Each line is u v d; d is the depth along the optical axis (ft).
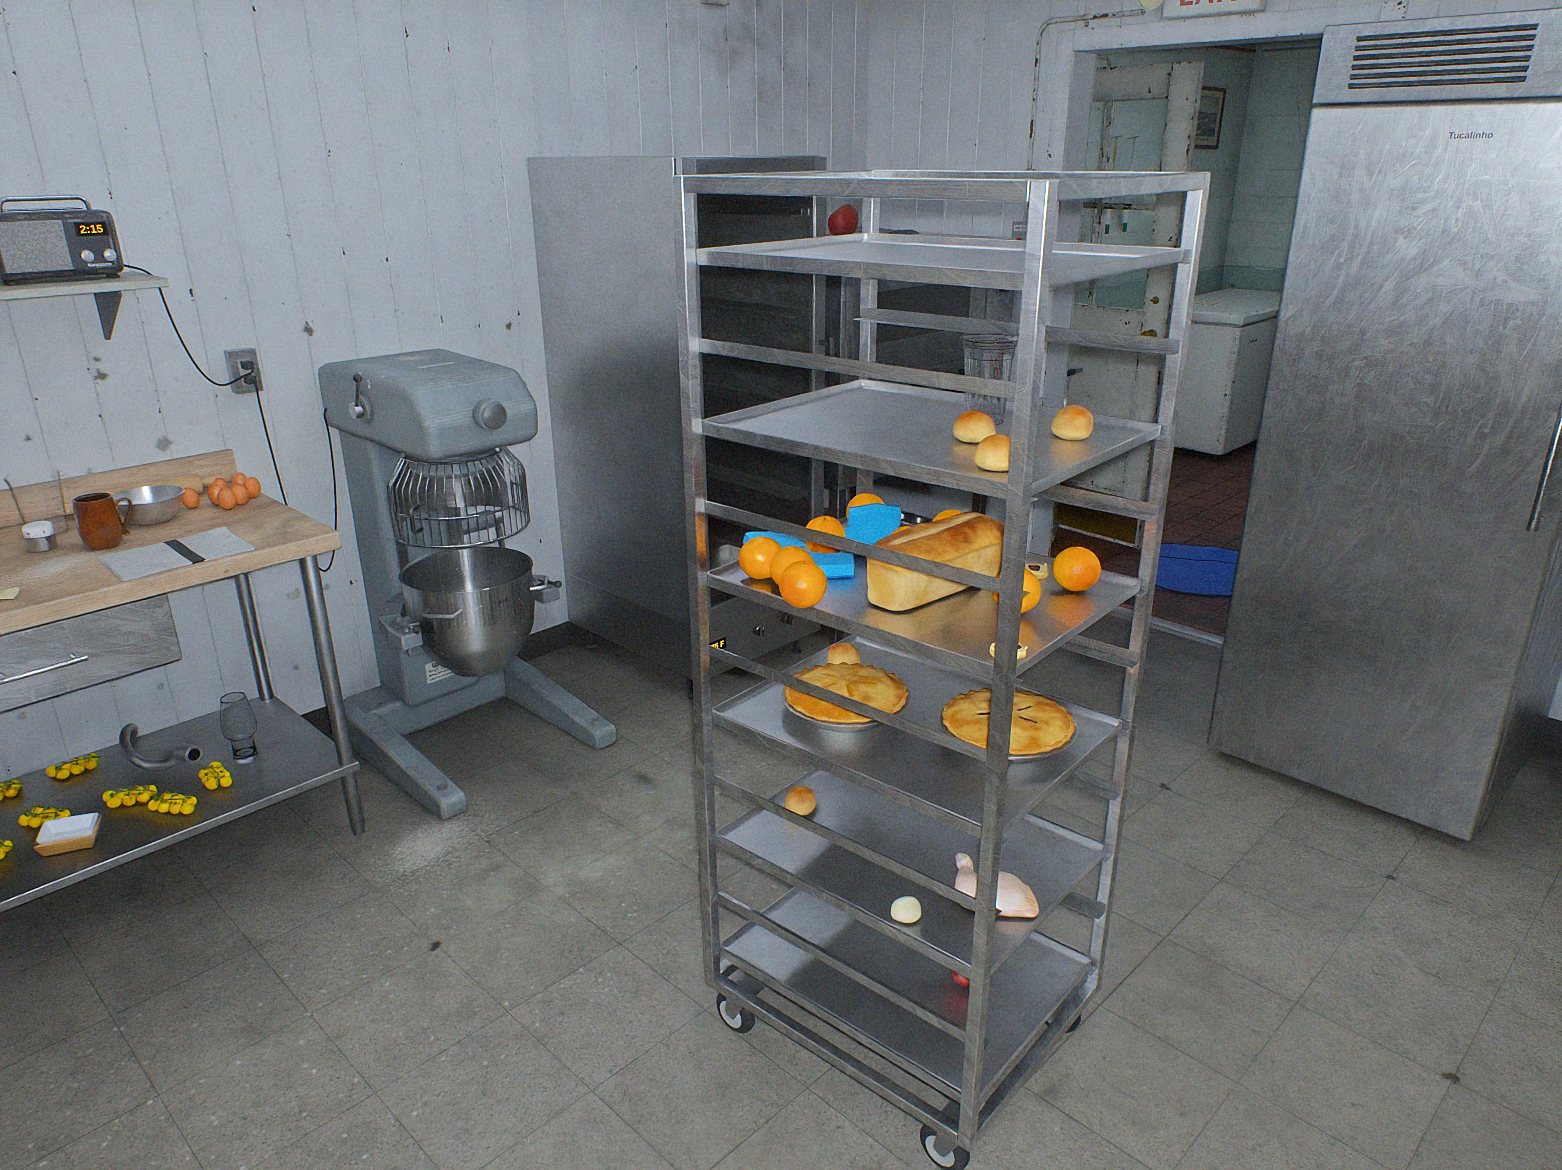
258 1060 7.329
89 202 8.353
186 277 9.346
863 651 7.543
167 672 10.099
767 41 13.187
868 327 6.904
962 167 13.923
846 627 5.689
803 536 5.698
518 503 9.919
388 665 11.246
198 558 8.066
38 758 9.509
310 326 10.200
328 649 9.040
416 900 8.887
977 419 5.614
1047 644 5.500
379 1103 6.991
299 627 10.900
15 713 9.289
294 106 9.601
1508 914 8.637
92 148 8.627
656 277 10.394
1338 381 9.014
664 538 11.463
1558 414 7.853
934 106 13.965
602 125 11.864
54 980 8.052
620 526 11.976
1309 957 8.194
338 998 7.862
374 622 11.192
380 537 10.514
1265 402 9.481
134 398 9.305
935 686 7.045
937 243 6.369
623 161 10.267
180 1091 7.091
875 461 5.242
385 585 10.732
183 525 8.825
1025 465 4.624
